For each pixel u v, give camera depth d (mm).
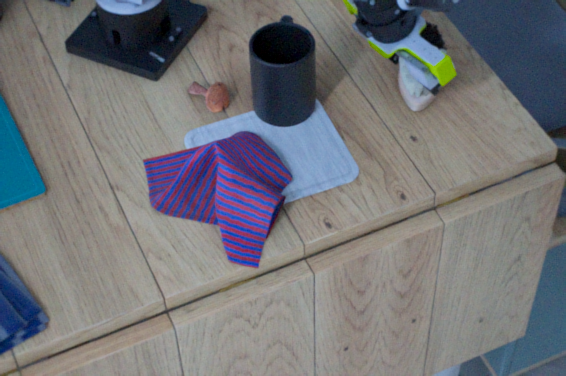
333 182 1298
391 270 1315
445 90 1396
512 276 1458
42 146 1353
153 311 1211
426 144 1337
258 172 1287
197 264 1230
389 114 1371
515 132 1346
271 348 1324
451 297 1427
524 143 1334
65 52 1462
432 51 1260
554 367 1991
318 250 1265
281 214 1273
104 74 1432
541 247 1435
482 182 1312
